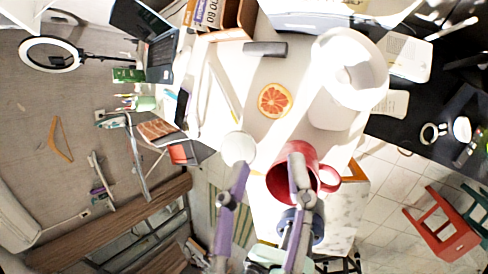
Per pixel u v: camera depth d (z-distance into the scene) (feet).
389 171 1.879
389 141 0.819
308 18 0.414
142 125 1.986
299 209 0.189
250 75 0.821
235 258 6.461
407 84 0.629
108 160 2.795
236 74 0.875
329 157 0.656
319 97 0.542
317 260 2.612
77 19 0.928
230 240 0.192
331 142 0.637
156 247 5.343
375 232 2.075
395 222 1.740
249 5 0.577
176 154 3.283
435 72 0.419
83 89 1.789
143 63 1.837
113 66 2.295
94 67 1.867
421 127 0.600
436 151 0.503
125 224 2.985
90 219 2.179
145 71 1.789
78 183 1.934
